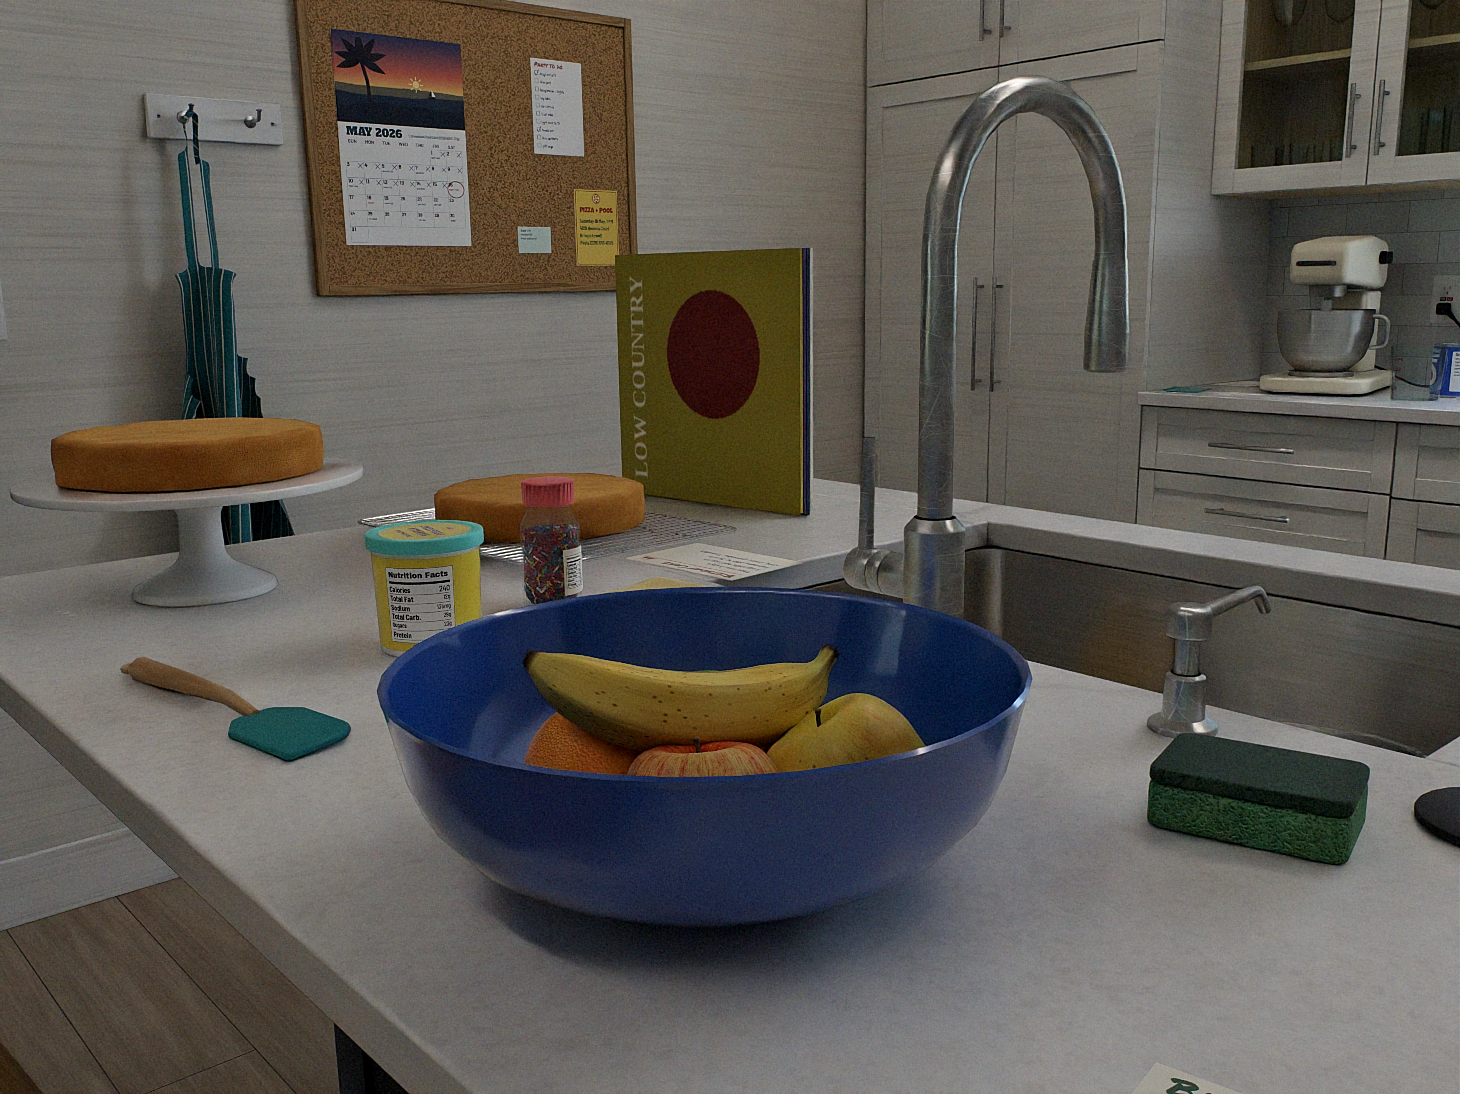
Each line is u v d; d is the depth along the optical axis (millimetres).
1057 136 3223
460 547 963
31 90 2306
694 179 3321
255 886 606
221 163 2541
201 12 2475
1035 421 3400
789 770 572
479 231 2923
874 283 3739
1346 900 576
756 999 504
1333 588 1204
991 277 3429
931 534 905
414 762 526
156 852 707
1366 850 626
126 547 2529
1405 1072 452
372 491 2857
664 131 3236
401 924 568
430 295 2879
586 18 3019
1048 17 3192
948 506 913
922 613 693
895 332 3715
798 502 1533
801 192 3574
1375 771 725
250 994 2233
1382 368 3184
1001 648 626
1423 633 1149
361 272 2752
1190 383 3290
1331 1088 444
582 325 3159
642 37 3151
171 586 1157
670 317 1626
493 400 3025
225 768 756
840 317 3748
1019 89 898
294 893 598
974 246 3463
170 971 2313
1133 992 505
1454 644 1131
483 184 2912
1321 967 521
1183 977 515
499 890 598
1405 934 546
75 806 2538
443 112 2821
